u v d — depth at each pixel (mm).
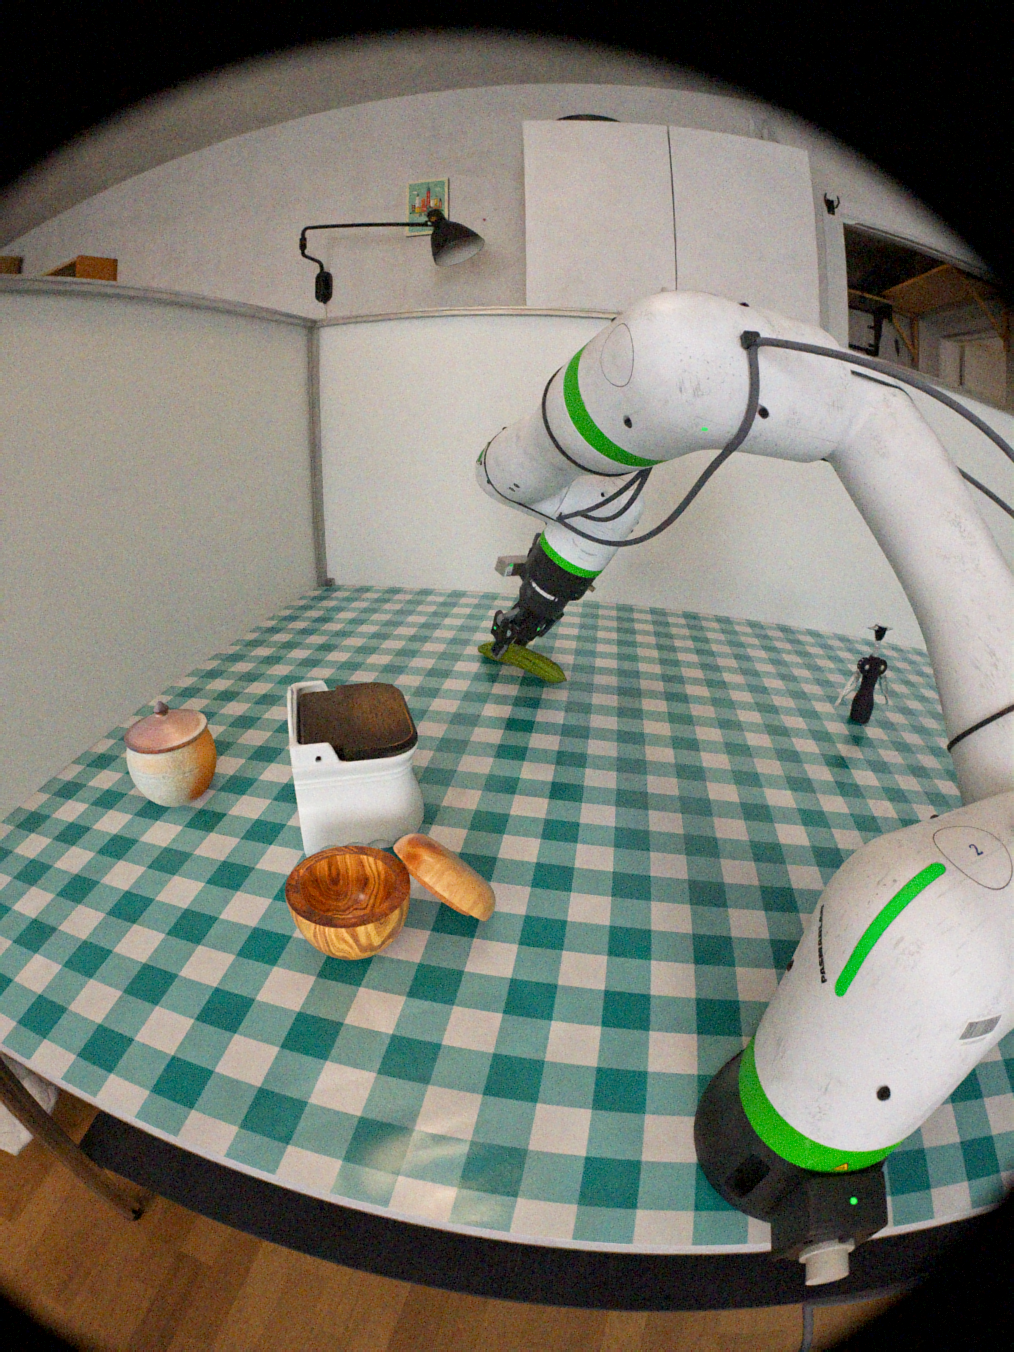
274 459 1212
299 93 1214
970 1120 295
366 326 1207
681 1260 607
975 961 181
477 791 728
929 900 199
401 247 1652
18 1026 399
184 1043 415
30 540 640
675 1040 423
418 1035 437
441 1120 372
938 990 186
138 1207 804
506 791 728
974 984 179
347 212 1611
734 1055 403
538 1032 439
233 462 1067
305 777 581
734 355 326
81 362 634
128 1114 351
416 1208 312
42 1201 772
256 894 571
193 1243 779
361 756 580
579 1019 448
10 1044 381
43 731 717
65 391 625
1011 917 187
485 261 1625
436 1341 657
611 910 554
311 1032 436
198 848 628
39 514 645
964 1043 184
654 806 698
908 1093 205
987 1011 179
